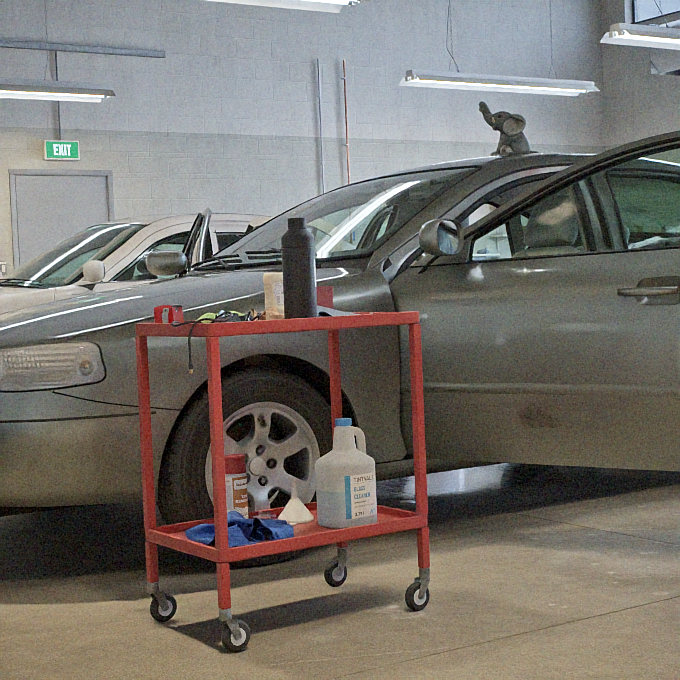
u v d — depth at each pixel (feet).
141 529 16.174
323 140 44.411
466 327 14.039
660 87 48.988
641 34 35.181
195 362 13.175
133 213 40.618
